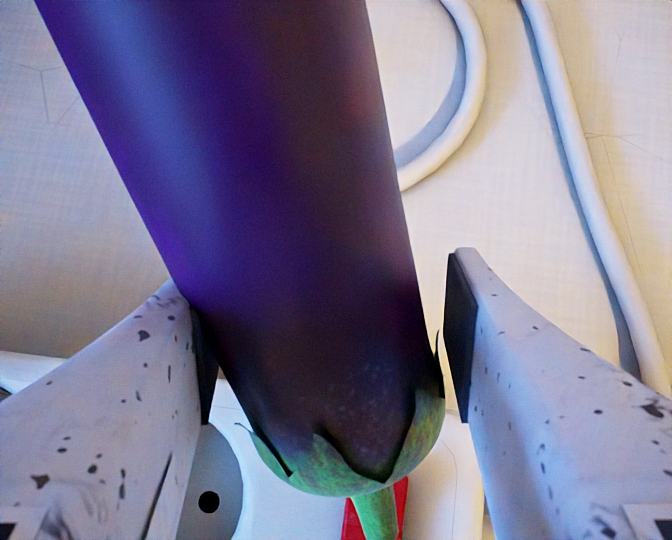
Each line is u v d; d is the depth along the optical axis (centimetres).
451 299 12.2
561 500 6.8
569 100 23.3
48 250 23.2
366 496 12.7
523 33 24.9
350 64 9.0
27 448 7.1
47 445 7.2
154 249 23.0
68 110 24.6
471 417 11.0
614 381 8.3
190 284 10.0
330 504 16.8
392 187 10.1
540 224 22.9
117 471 7.1
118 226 23.3
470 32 24.2
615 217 22.8
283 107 8.6
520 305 10.2
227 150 8.7
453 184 23.4
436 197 23.2
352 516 16.3
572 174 23.0
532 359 8.8
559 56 23.9
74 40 8.6
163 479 8.8
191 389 10.5
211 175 8.9
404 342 10.8
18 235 23.3
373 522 12.9
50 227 23.4
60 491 6.5
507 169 23.4
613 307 22.0
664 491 6.5
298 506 16.8
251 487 17.0
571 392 8.0
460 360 11.3
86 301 22.6
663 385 20.4
